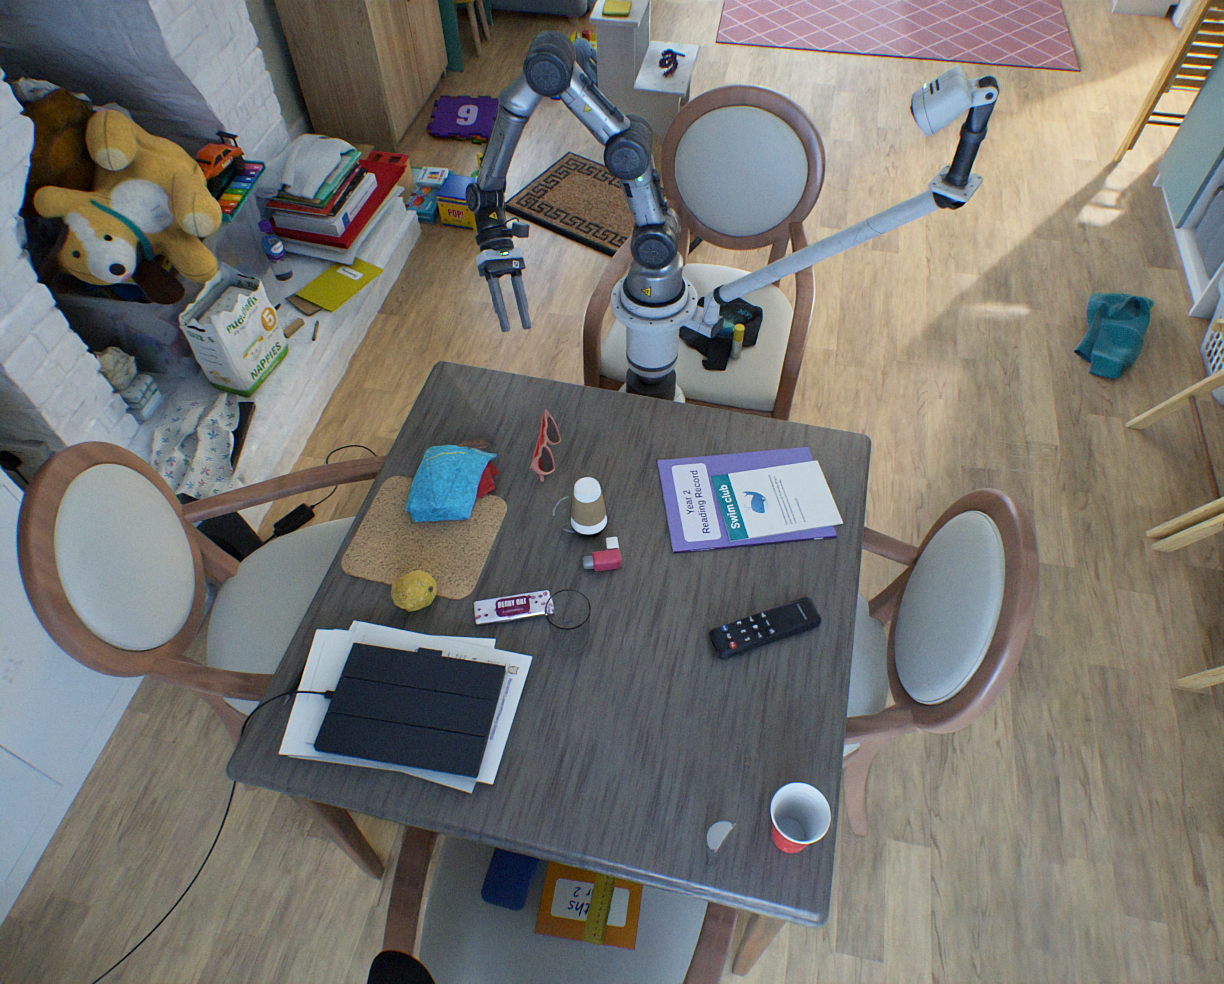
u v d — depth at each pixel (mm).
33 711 1857
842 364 2872
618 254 2215
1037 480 2581
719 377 2159
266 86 2801
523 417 1726
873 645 1722
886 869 1929
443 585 1491
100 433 2321
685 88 3437
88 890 1906
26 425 2169
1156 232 3289
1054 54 4085
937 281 3122
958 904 1886
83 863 1940
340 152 2916
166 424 2457
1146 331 2964
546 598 1463
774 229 2296
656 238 1582
